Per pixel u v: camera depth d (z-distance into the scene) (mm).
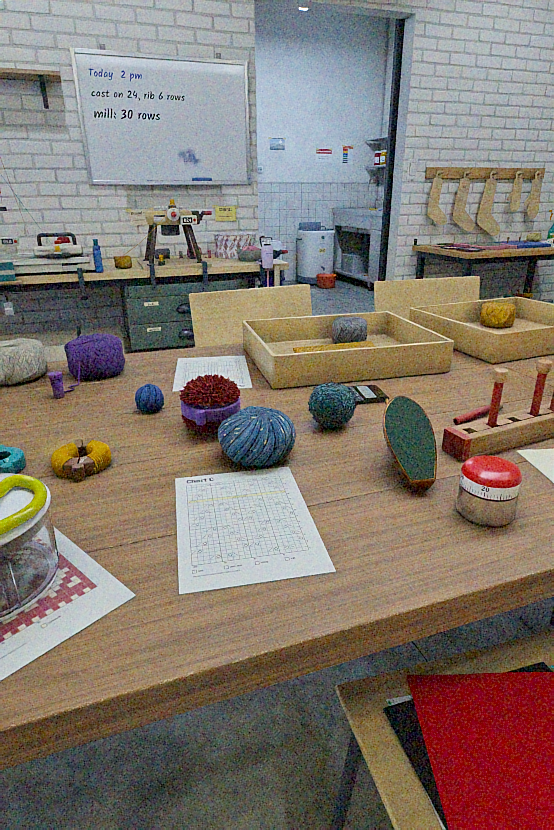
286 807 973
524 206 3762
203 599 457
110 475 661
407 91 3194
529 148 3597
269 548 520
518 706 668
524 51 3324
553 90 3494
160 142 2816
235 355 1152
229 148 2943
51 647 408
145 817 959
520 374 1017
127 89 2674
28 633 421
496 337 1054
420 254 3547
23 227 2765
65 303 2974
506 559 504
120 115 2707
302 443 742
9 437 768
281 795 993
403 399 660
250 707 1164
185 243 3073
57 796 994
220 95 2827
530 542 528
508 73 3344
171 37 2666
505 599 485
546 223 3885
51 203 2765
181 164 2891
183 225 2684
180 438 760
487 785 579
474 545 524
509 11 3198
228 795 994
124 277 2465
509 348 1076
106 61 2601
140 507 593
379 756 614
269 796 991
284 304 1540
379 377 991
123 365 1039
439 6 3047
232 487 630
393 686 701
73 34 2530
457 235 3667
